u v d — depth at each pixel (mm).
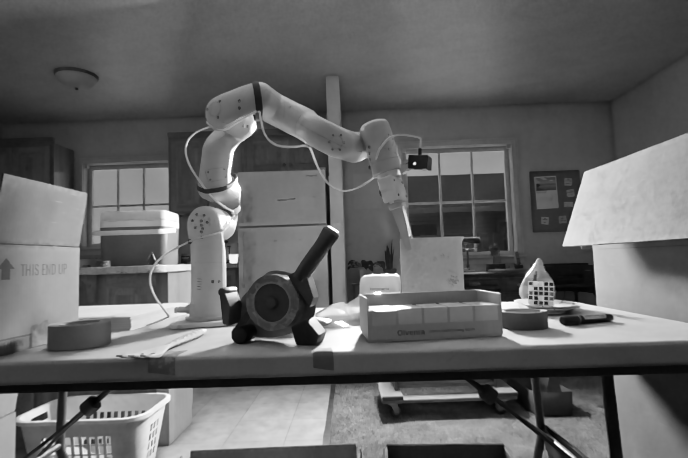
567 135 4562
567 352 788
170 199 4264
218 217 1227
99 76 3578
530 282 1203
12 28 2829
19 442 2258
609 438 948
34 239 945
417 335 879
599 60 3591
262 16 2787
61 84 3708
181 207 4236
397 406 2532
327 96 3704
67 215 1038
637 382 1263
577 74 3859
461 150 4643
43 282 970
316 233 3747
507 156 4631
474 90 4151
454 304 928
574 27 3052
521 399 2659
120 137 4627
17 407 2270
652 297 1188
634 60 3613
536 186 4517
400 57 3419
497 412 2553
